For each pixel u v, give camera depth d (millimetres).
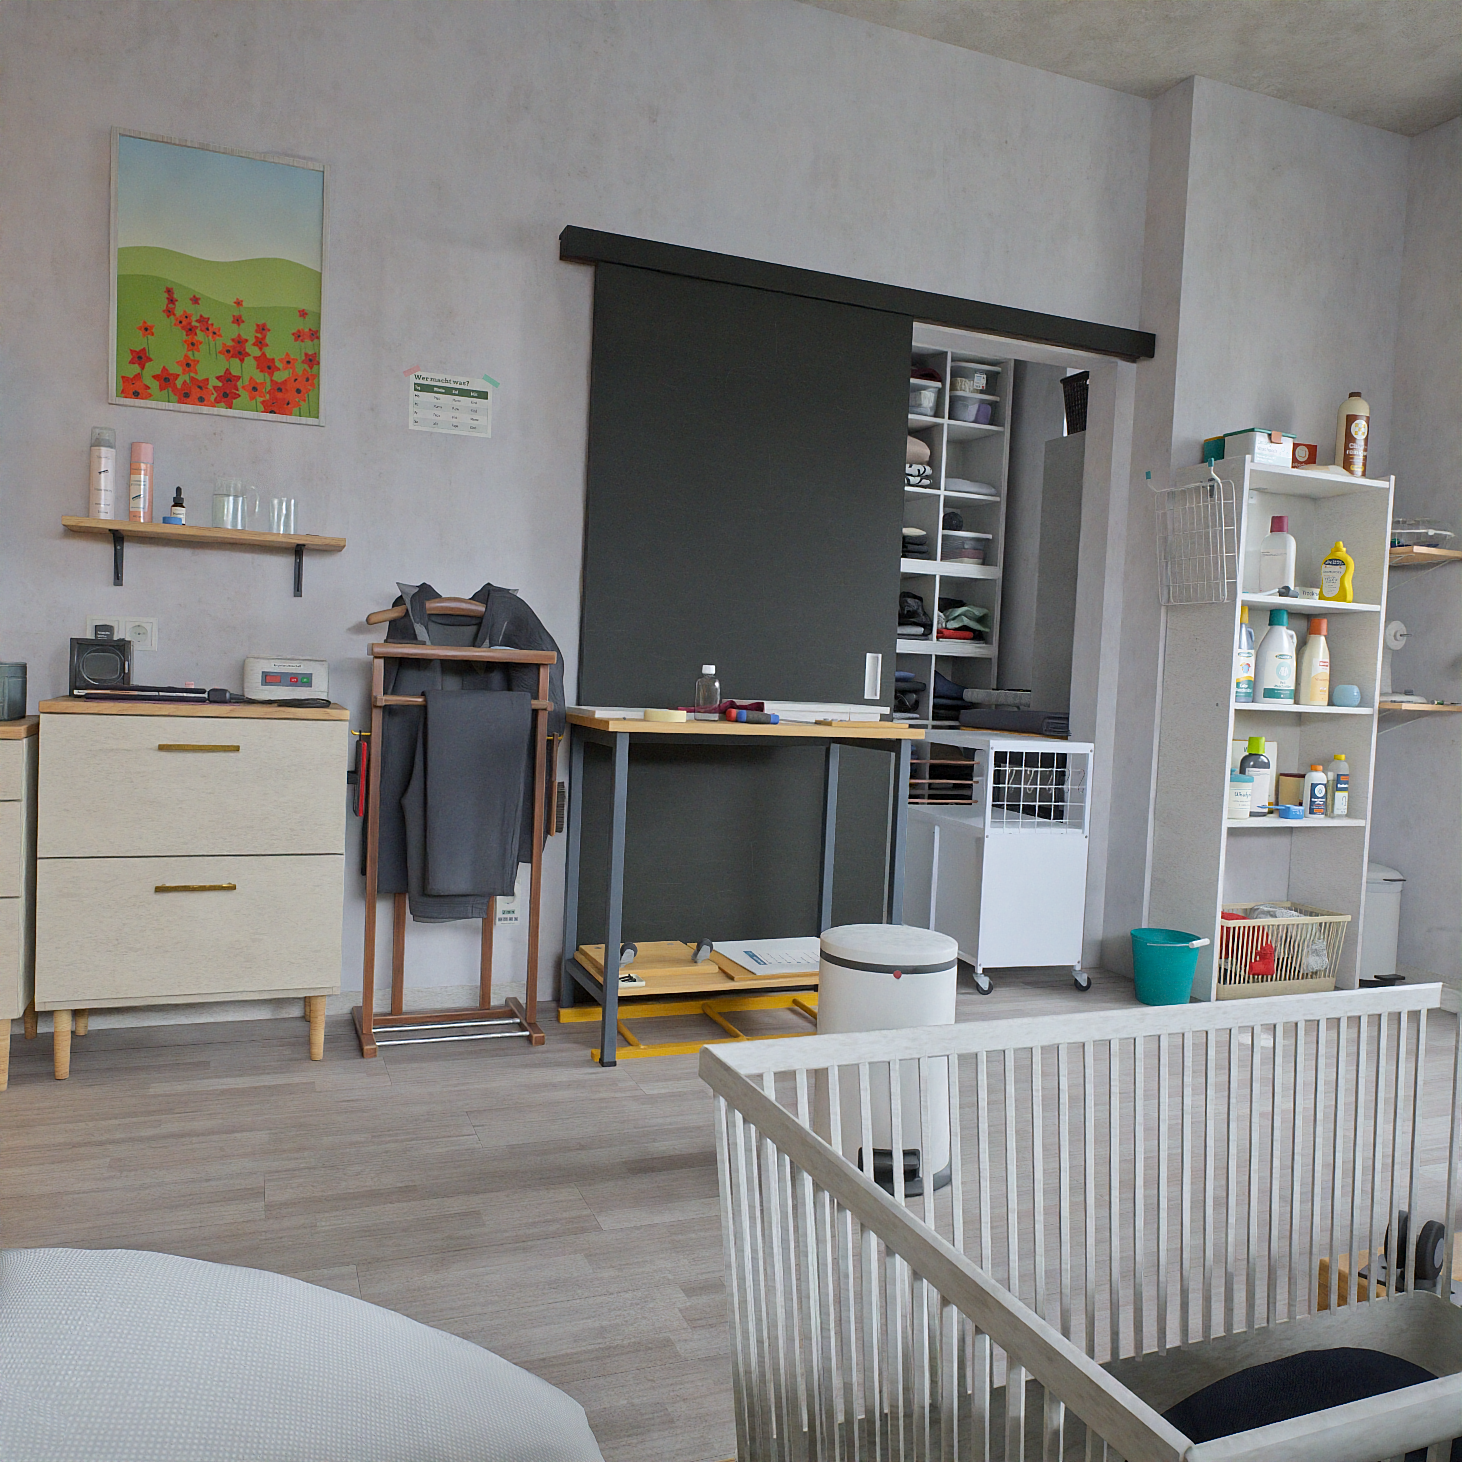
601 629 3184
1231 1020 753
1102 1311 1754
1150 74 3663
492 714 2746
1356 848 3748
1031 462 5908
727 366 3270
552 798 2910
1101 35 3458
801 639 3403
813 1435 518
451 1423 542
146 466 2743
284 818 2582
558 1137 2314
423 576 3073
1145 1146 2401
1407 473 3977
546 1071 2689
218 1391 496
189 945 2527
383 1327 584
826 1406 500
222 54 2828
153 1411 477
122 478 2804
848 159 3442
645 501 3207
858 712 3082
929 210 3549
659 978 2871
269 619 2942
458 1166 2160
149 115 2779
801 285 3315
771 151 3353
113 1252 553
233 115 2844
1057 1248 1945
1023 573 5948
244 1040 2811
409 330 3023
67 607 2779
